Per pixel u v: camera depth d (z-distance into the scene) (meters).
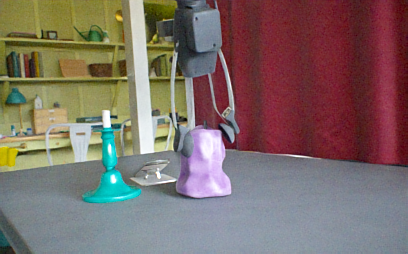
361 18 0.891
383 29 0.854
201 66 0.579
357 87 0.922
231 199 0.631
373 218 0.492
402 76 0.842
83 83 3.815
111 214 0.588
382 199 0.579
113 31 3.992
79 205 0.661
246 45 1.227
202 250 0.417
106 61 3.955
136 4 3.096
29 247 0.469
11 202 0.724
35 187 0.860
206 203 0.615
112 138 0.705
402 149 0.856
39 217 0.601
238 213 0.548
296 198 0.613
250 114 1.241
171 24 0.598
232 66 1.296
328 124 0.991
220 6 1.324
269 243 0.425
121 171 1.004
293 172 0.836
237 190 0.694
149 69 4.212
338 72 0.961
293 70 1.079
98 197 0.669
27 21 3.563
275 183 0.734
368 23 0.874
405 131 0.847
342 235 0.438
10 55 3.341
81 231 0.514
